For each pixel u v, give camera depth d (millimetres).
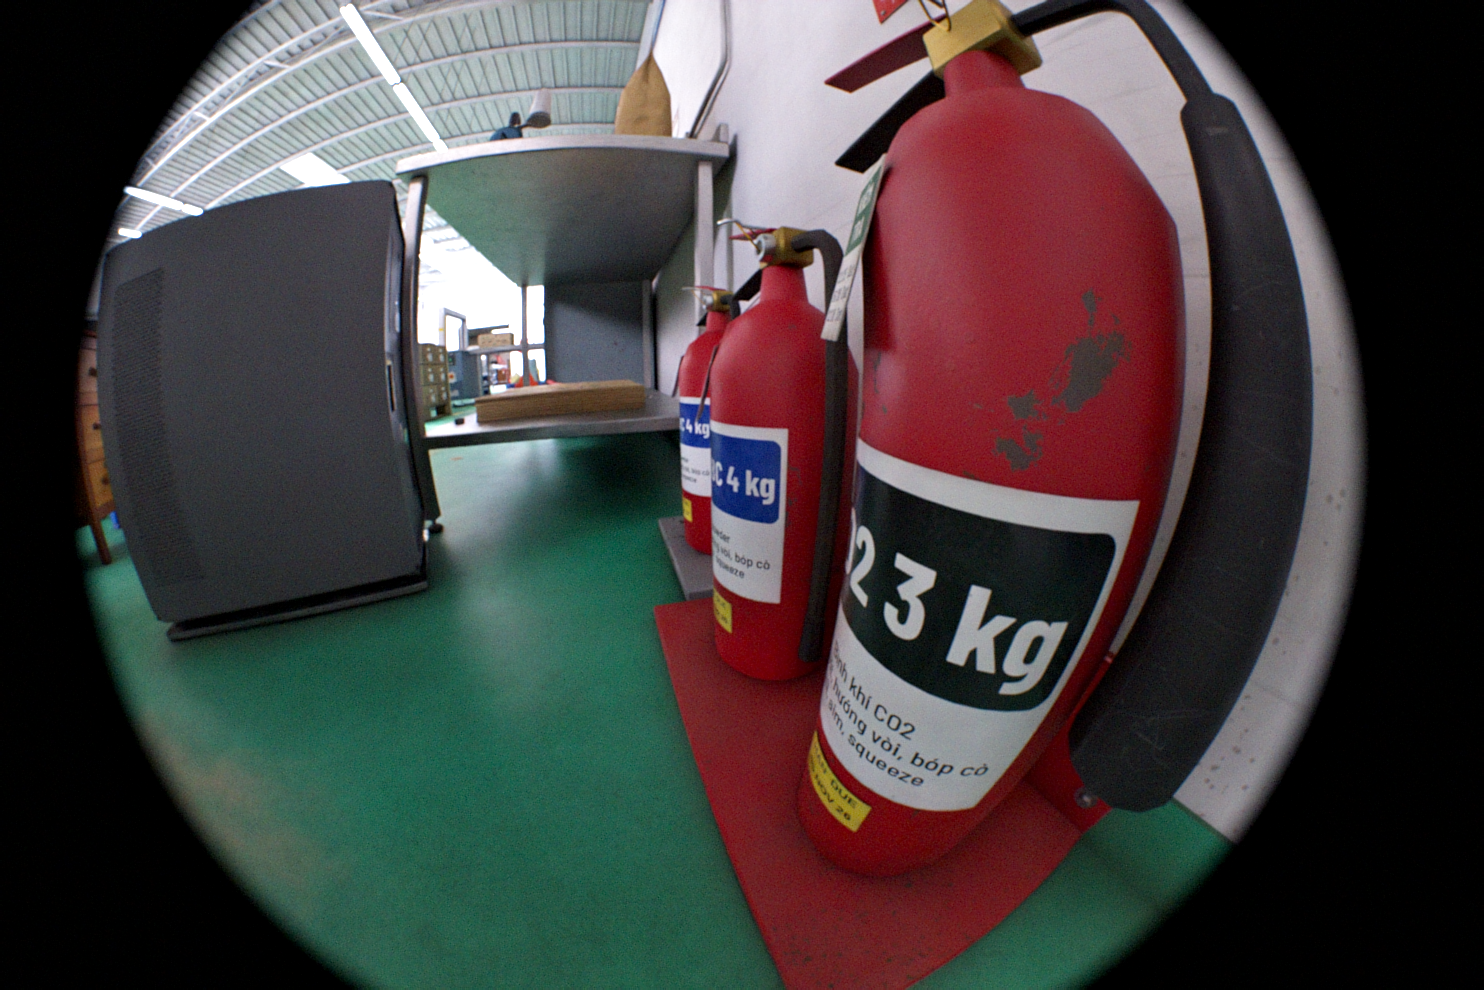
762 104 524
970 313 77
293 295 266
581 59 3726
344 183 267
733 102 650
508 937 76
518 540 683
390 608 408
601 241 1181
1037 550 72
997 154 59
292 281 259
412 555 452
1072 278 56
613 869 151
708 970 78
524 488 1010
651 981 67
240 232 167
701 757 247
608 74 4263
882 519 116
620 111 655
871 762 117
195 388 166
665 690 346
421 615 411
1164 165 66
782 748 253
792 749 251
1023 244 62
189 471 168
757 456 281
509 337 4622
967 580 87
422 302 14902
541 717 291
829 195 408
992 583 81
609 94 4867
